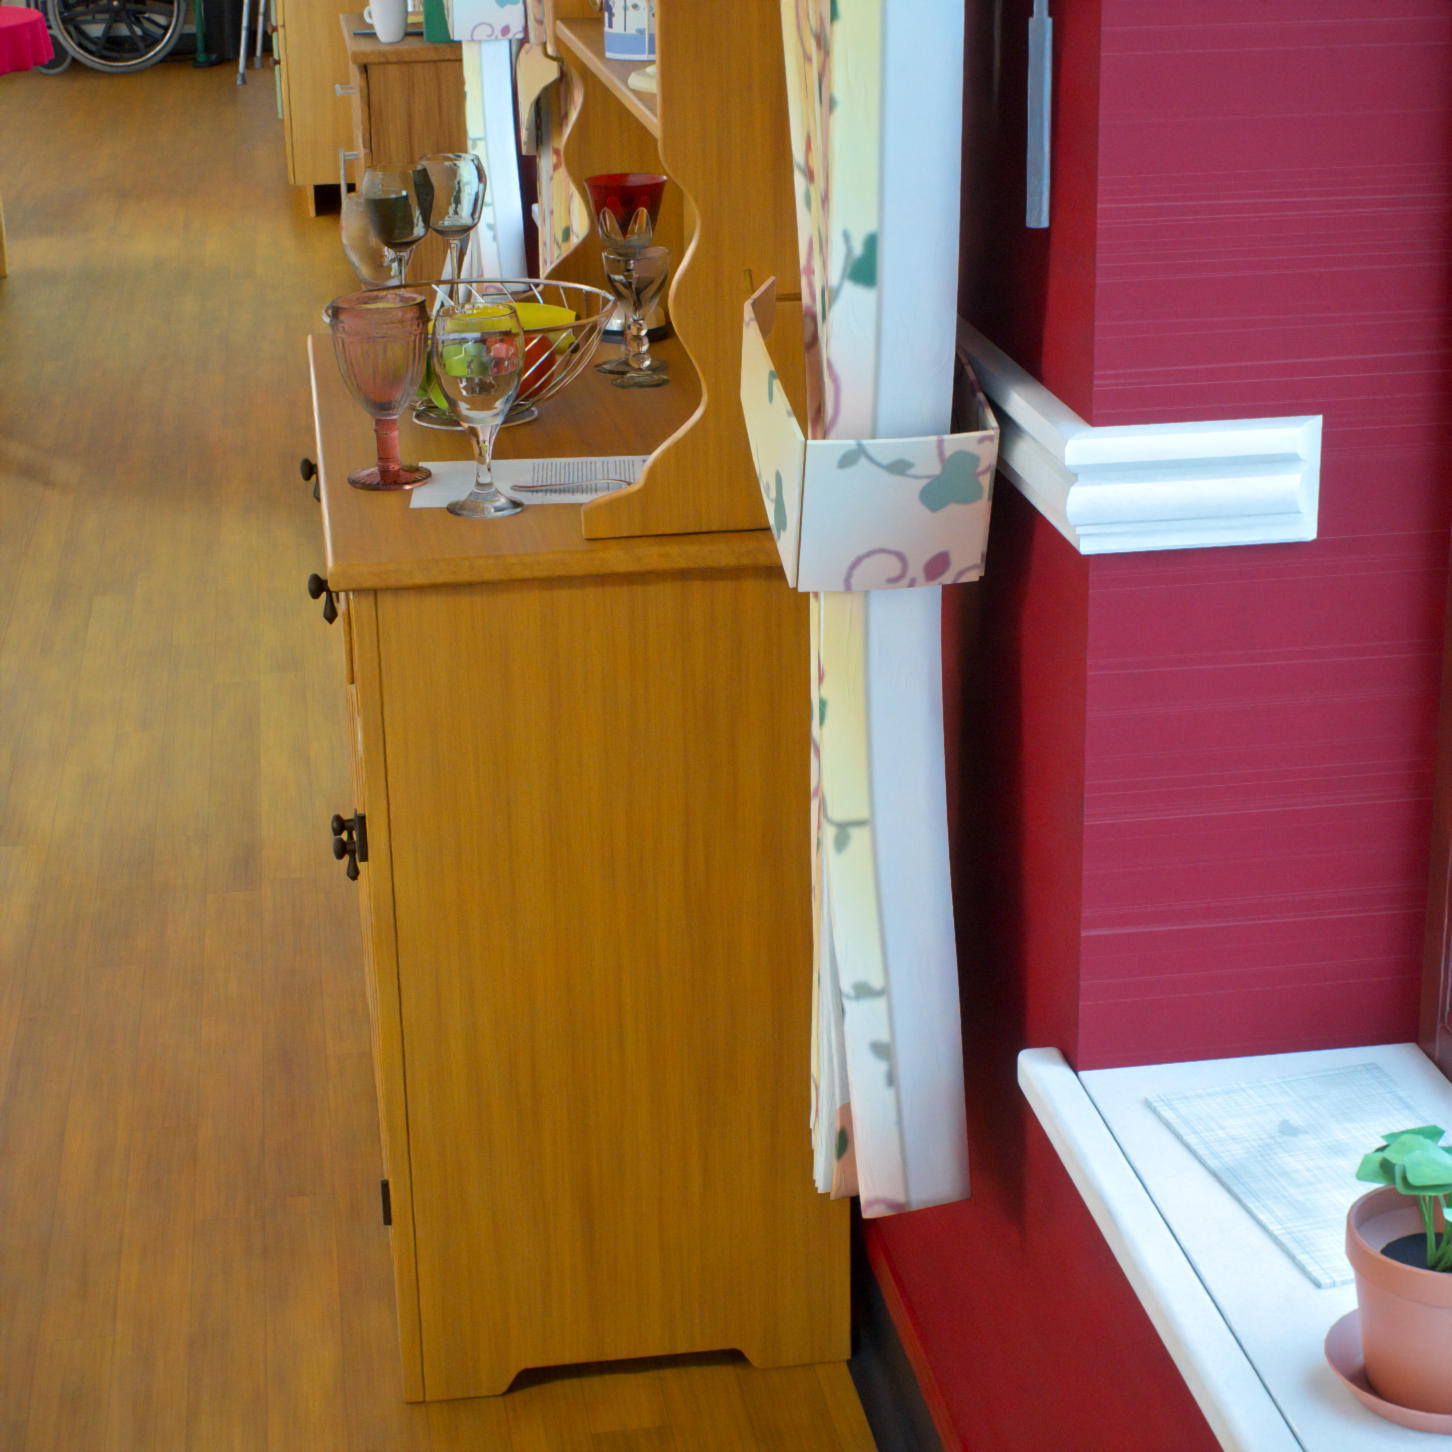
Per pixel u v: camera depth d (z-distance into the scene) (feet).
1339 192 5.947
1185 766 6.309
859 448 6.314
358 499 8.760
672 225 11.052
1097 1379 6.519
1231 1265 5.688
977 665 7.226
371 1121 10.857
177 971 12.186
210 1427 8.931
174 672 15.995
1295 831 6.400
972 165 6.918
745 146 7.977
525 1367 9.055
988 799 7.206
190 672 15.989
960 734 7.471
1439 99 5.915
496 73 17.760
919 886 6.777
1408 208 5.980
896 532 6.467
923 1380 8.376
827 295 6.255
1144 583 6.158
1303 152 5.908
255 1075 11.241
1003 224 6.659
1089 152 5.909
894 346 6.277
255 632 16.663
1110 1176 6.041
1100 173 5.858
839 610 6.596
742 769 8.522
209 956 12.327
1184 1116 6.262
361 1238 10.025
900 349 6.283
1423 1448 5.080
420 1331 8.964
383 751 8.339
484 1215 8.863
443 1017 8.632
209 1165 10.549
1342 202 5.954
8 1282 9.782
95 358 23.876
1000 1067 7.273
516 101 19.972
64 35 42.597
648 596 8.308
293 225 29.892
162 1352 9.347
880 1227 9.080
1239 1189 5.951
